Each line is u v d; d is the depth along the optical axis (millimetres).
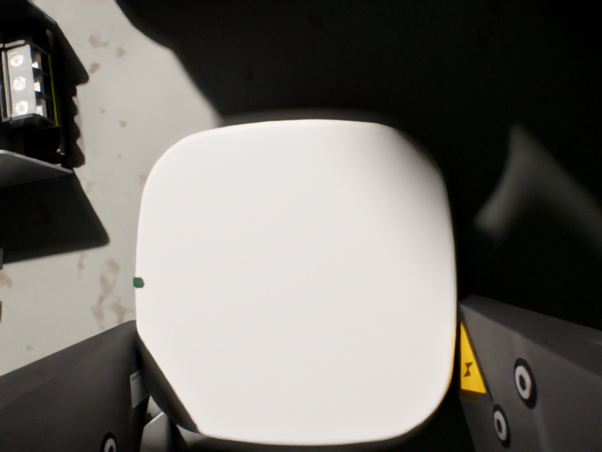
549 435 73
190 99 185
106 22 190
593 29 197
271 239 119
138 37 189
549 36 172
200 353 119
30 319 185
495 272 169
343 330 116
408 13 178
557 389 69
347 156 119
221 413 118
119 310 182
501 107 172
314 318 117
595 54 170
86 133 188
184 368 119
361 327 116
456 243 171
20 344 185
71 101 190
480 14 175
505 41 174
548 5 173
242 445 174
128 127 186
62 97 189
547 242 168
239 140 122
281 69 182
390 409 114
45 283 186
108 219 185
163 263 122
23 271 187
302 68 181
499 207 170
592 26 196
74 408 88
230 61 184
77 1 193
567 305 165
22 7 178
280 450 172
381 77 178
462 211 171
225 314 119
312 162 120
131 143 186
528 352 78
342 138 119
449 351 113
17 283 187
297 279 118
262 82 182
